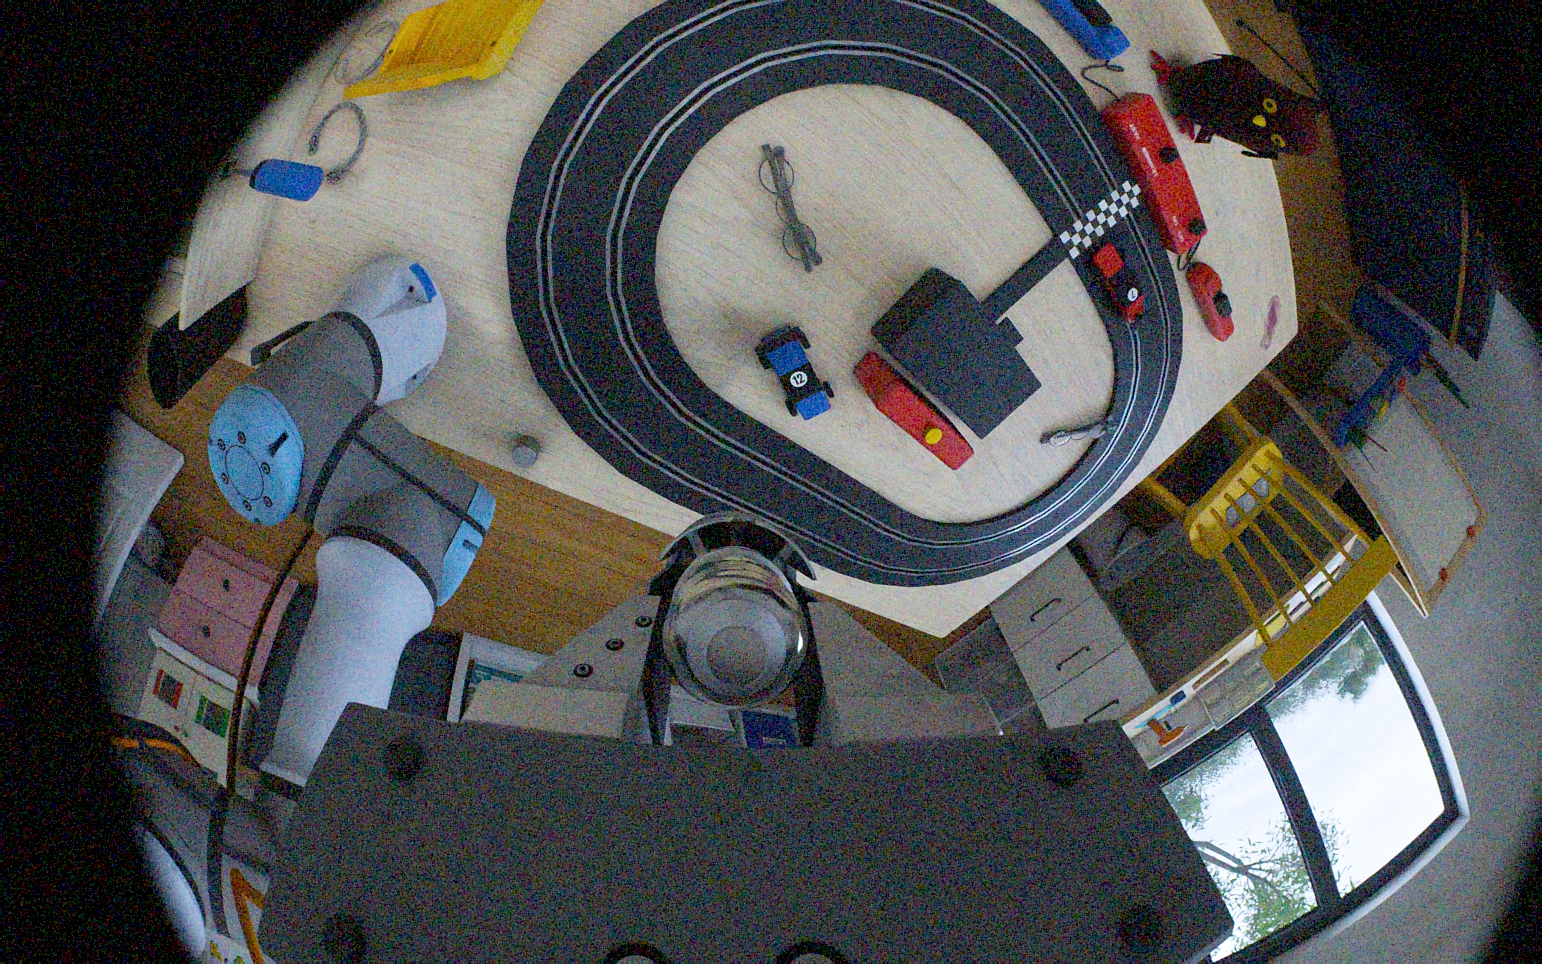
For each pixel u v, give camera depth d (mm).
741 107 193
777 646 75
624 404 355
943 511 578
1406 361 705
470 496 227
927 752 58
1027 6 127
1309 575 909
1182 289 368
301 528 686
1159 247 318
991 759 58
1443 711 583
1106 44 133
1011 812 51
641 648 83
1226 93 112
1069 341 414
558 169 188
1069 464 564
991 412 411
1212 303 355
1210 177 246
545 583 1186
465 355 269
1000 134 231
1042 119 217
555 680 71
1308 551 661
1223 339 399
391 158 108
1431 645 703
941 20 145
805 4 129
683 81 165
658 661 85
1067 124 219
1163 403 498
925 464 510
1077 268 338
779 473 461
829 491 496
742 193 253
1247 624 1419
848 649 93
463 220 186
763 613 75
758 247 290
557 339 291
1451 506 528
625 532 1141
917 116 222
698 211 255
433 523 198
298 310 141
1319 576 921
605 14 100
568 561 1153
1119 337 408
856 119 220
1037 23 141
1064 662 1478
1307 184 502
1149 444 556
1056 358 429
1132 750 61
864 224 292
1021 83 190
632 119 178
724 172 236
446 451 783
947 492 553
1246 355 456
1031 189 273
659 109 178
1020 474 558
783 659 77
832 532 546
